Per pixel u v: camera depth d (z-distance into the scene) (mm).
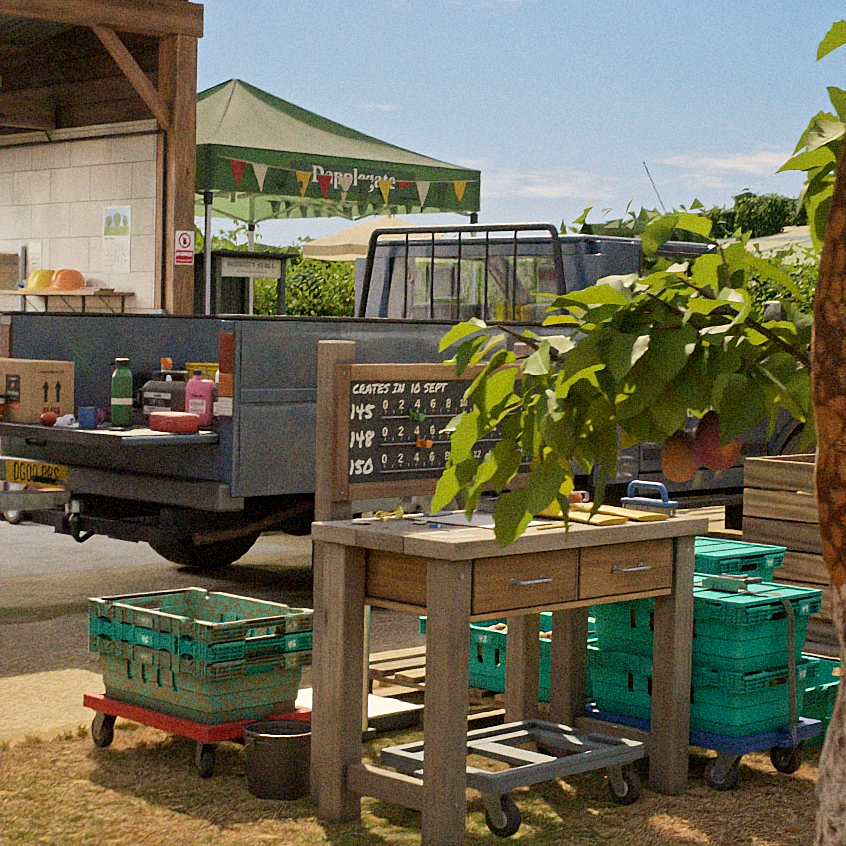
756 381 1546
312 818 4807
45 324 8959
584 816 4890
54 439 7693
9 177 12373
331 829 4723
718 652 5197
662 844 4638
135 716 5375
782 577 7826
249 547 9738
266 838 4665
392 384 4979
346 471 4870
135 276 11376
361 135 12887
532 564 4689
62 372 8180
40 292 11591
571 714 5409
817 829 1377
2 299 12468
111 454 8265
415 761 4837
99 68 11623
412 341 8324
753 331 1695
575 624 5399
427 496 8578
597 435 1604
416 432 5052
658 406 1539
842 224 1243
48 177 12038
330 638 4785
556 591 4760
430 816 4538
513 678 5467
